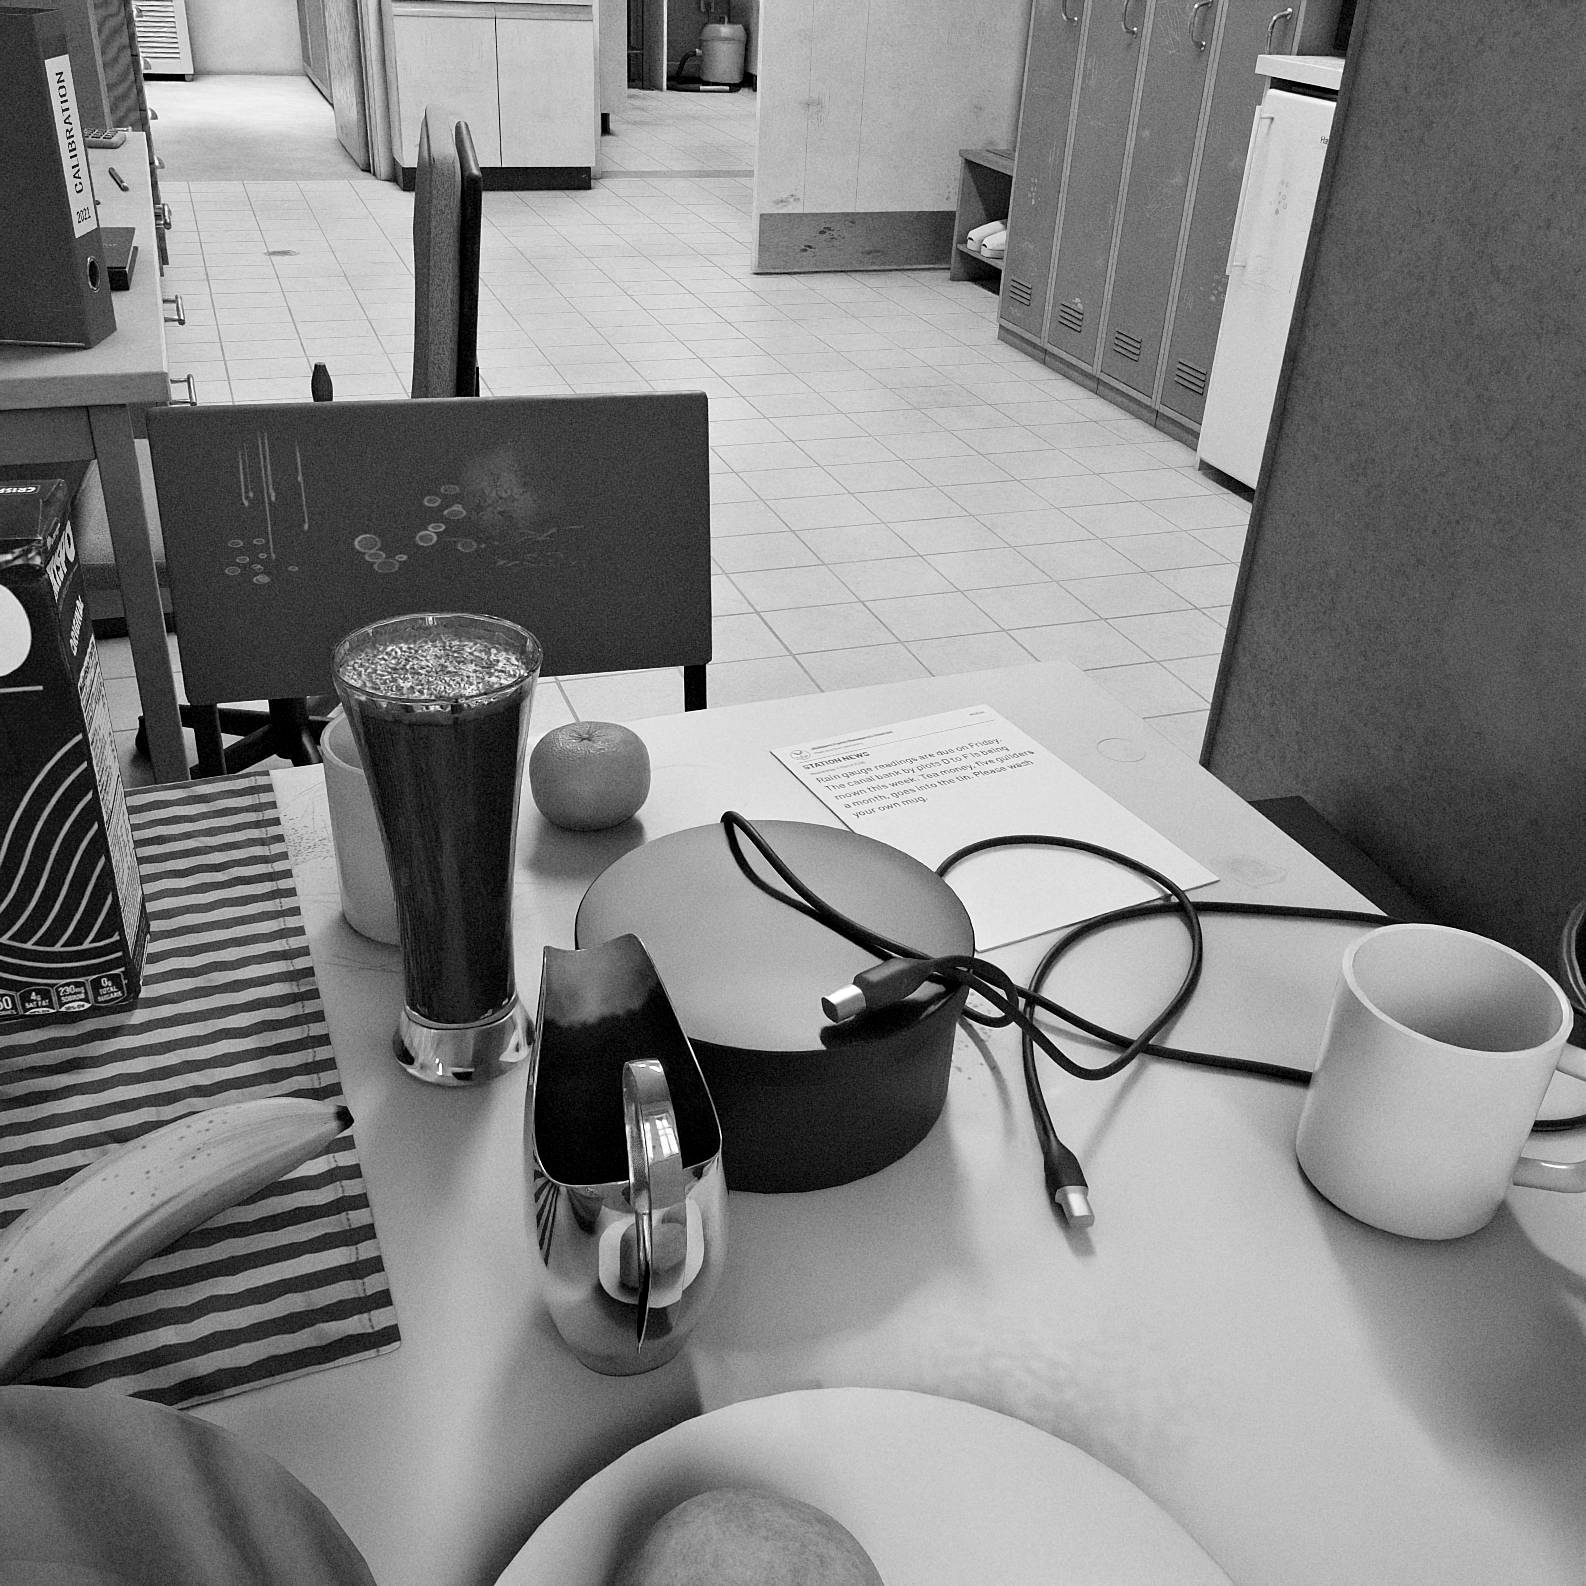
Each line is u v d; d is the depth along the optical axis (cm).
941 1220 58.0
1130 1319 54.4
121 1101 61.0
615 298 491.1
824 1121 57.0
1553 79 117.1
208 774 118.8
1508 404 125.3
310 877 75.2
